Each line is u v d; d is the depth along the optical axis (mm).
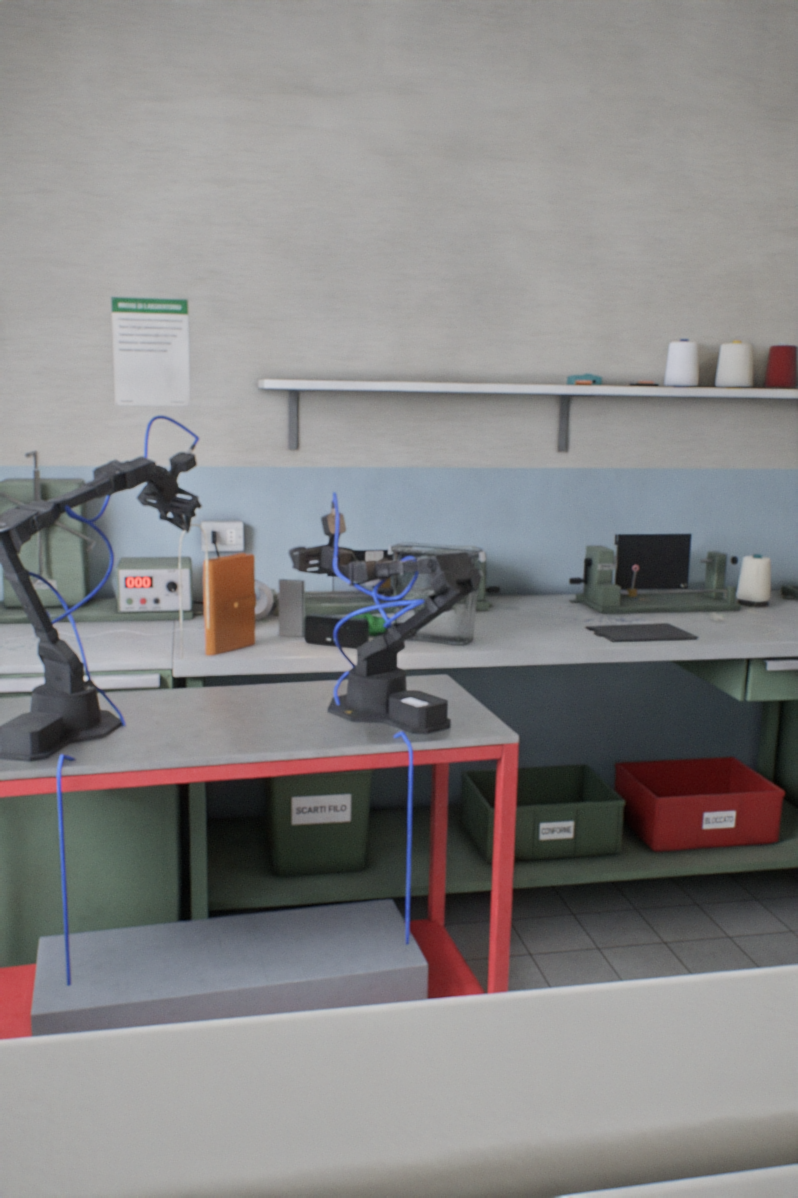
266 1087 118
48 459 3004
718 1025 131
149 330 2985
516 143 3075
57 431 2994
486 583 3329
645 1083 120
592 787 3246
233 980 2203
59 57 2805
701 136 3174
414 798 3430
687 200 3205
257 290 3020
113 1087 117
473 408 3209
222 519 3132
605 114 3107
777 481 3450
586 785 3295
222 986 2180
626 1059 124
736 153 3205
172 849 2570
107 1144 109
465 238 3102
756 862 3040
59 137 2843
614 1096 117
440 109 3016
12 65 2787
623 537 3165
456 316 3143
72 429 3000
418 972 2277
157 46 2844
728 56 3141
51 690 2096
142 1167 105
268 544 3173
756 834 3137
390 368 3137
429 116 3014
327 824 2878
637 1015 133
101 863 2543
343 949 2333
